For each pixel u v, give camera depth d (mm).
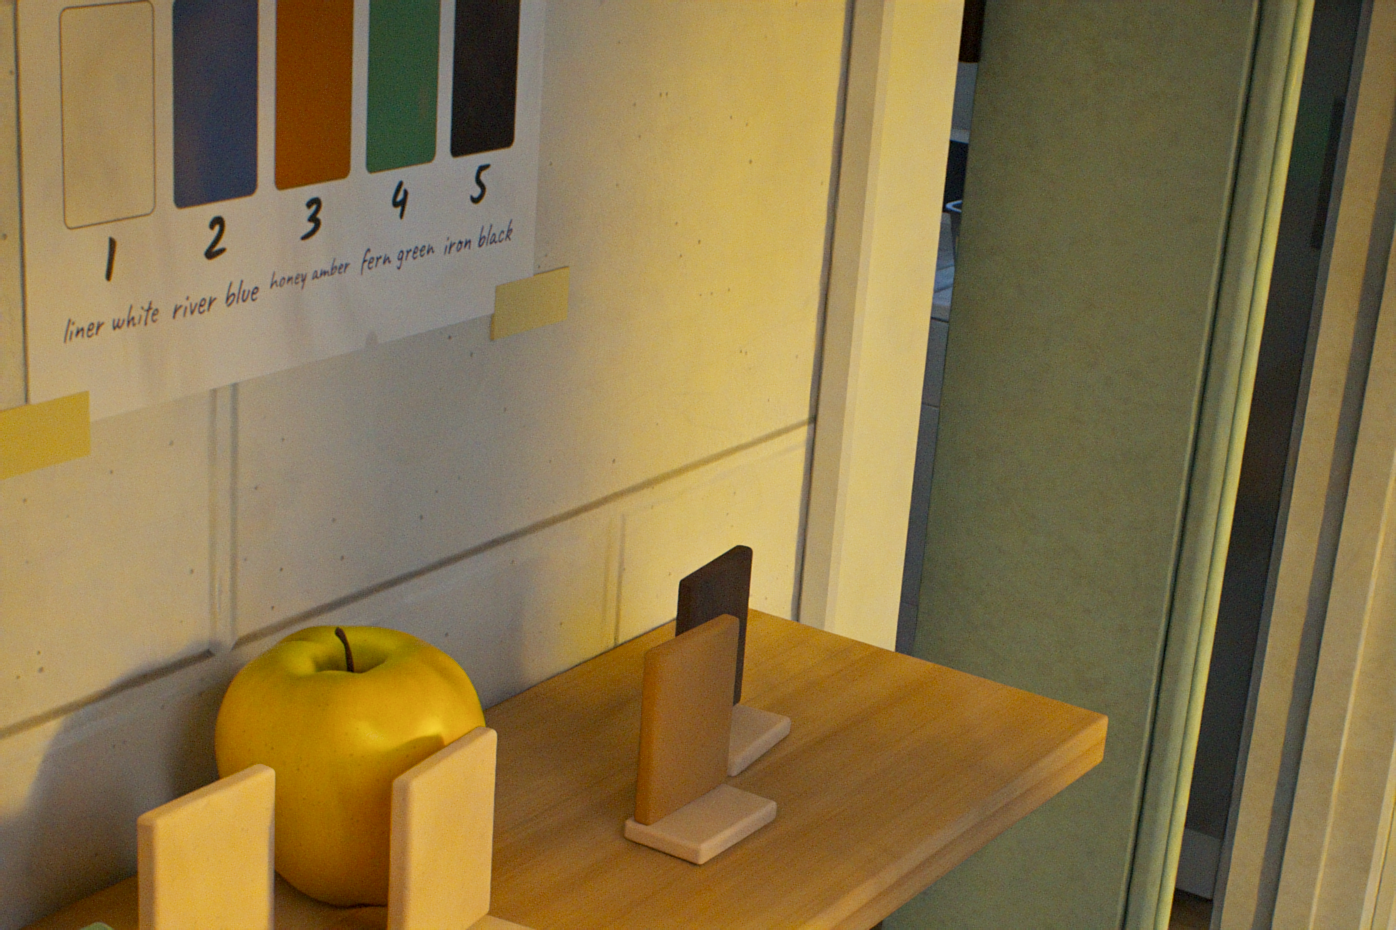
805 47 964
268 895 693
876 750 892
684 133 909
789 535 1056
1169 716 1111
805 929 768
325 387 777
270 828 686
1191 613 1092
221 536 755
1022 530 1121
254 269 734
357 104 753
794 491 1049
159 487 727
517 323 850
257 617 779
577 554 922
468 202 811
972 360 1110
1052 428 1099
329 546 799
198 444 736
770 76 948
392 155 773
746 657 960
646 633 978
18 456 675
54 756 719
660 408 944
